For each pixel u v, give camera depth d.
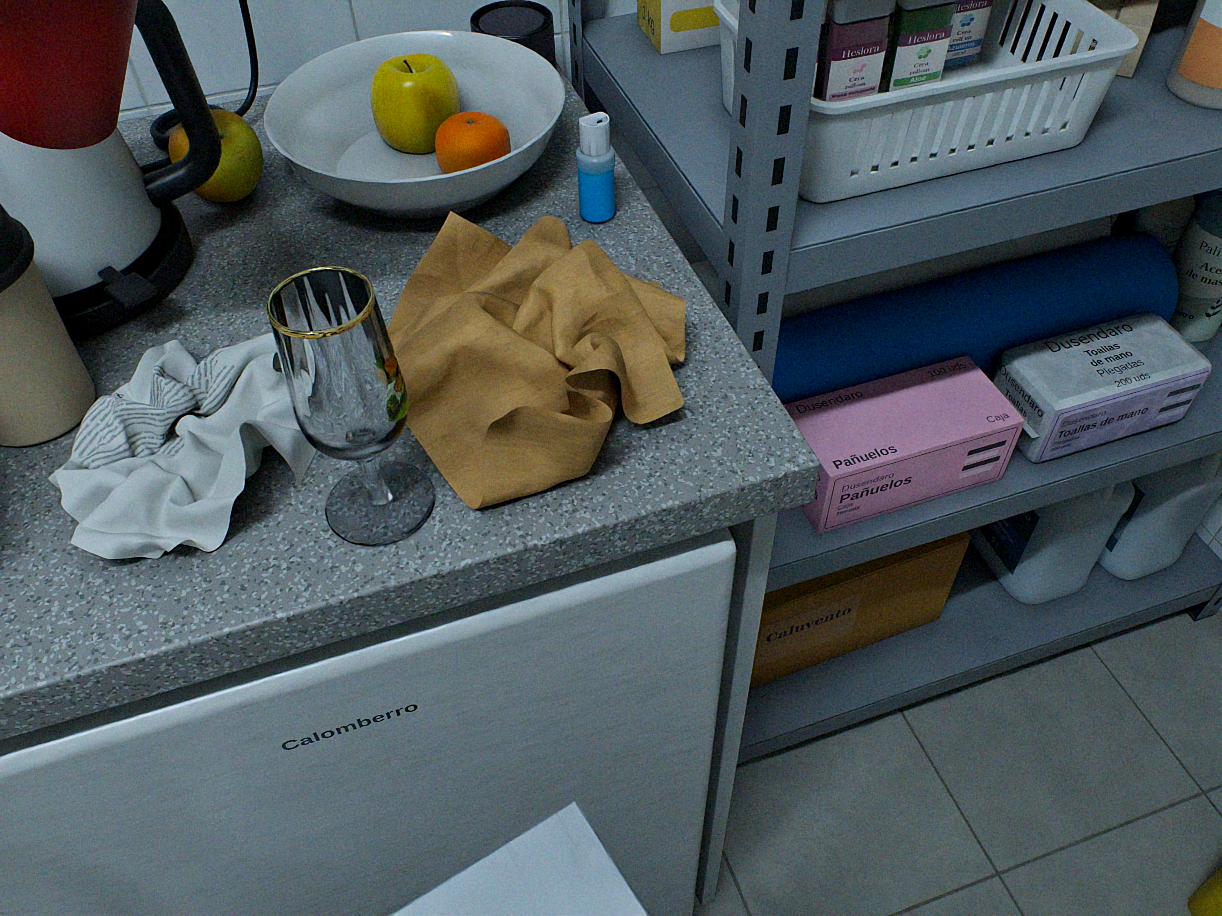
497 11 0.935
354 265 0.772
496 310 0.649
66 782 0.601
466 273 0.731
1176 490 1.382
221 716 0.606
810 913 1.318
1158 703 1.508
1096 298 1.173
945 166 0.793
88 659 0.543
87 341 0.718
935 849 1.370
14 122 0.515
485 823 0.834
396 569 0.579
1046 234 1.262
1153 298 1.194
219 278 0.764
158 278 0.737
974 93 0.745
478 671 0.666
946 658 1.453
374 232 0.800
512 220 0.807
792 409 1.082
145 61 0.909
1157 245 1.205
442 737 0.711
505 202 0.824
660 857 1.028
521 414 0.573
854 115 0.722
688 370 0.686
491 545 0.589
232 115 0.801
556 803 0.852
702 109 0.882
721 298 0.794
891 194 0.790
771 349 0.810
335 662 0.615
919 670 1.441
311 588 0.571
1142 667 1.549
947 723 1.493
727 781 1.050
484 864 0.498
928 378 1.110
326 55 0.863
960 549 1.361
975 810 1.405
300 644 0.582
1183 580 1.535
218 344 0.713
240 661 0.575
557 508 0.607
